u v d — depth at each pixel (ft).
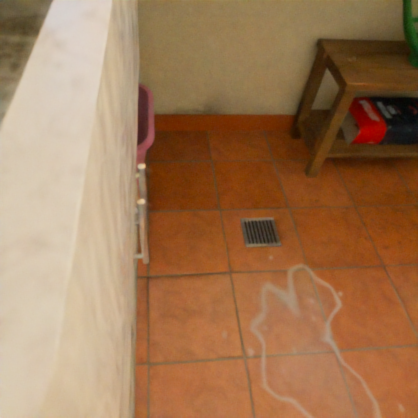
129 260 1.143
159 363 3.014
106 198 0.593
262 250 3.809
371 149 4.407
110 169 0.655
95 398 0.459
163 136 4.907
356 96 4.846
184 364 3.020
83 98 0.497
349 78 3.536
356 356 3.154
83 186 0.397
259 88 4.618
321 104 4.900
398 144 4.430
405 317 3.421
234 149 4.830
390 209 4.313
